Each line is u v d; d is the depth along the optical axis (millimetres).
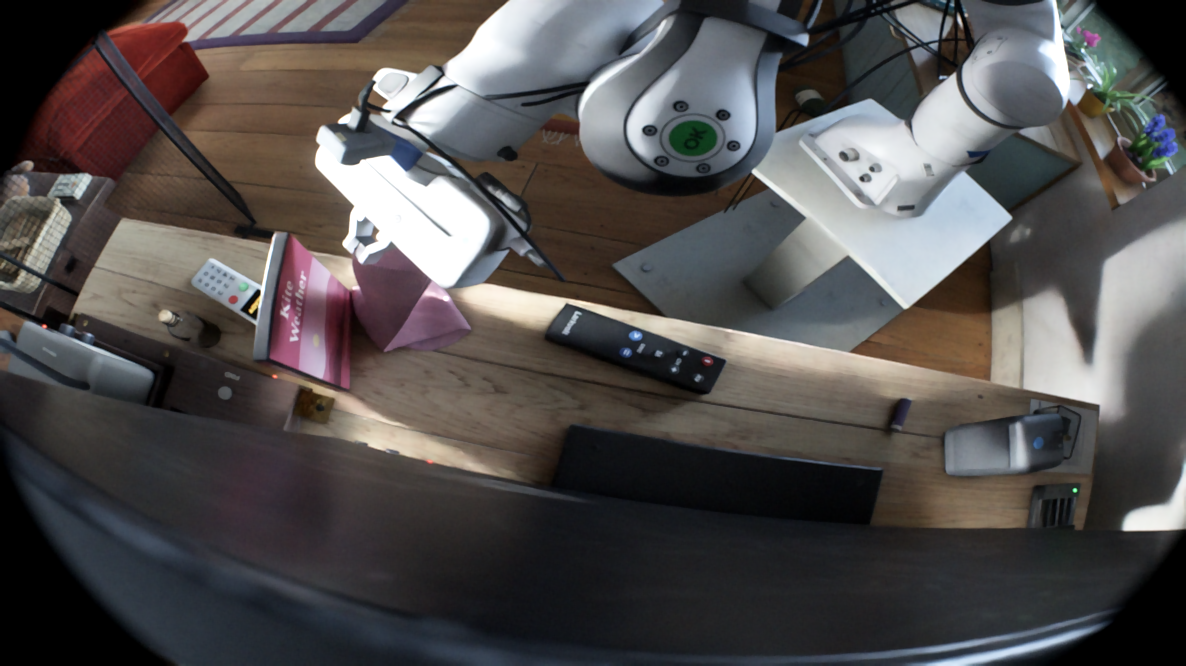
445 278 367
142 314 538
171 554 50
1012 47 334
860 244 661
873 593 115
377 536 105
